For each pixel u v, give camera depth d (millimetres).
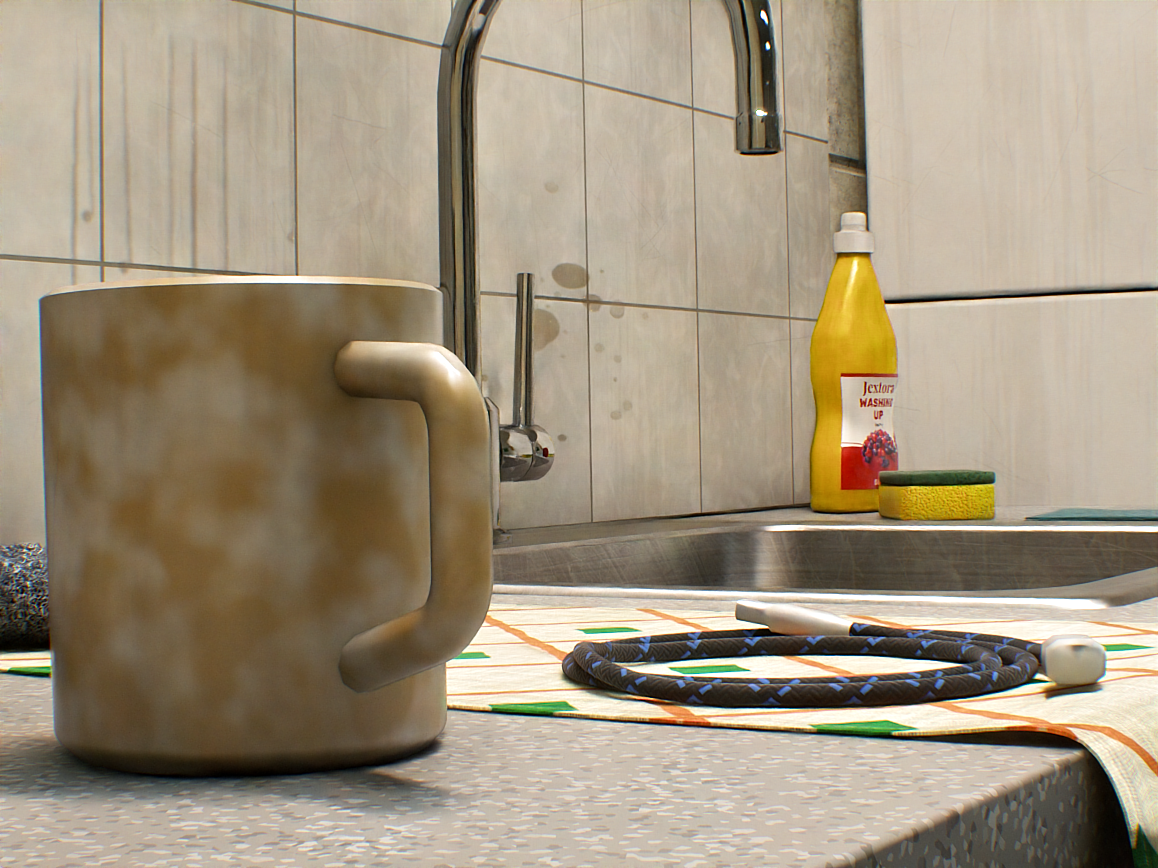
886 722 427
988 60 1679
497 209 1304
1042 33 1653
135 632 381
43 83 981
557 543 1151
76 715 391
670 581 1246
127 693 382
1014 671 474
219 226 1087
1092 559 1195
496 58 1306
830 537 1289
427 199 1243
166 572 378
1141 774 398
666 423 1477
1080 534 1200
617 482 1420
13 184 965
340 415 385
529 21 1338
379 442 391
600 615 698
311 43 1152
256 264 1112
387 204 1209
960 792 349
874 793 351
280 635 380
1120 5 1616
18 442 966
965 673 479
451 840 318
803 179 1670
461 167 1147
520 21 1330
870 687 453
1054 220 1650
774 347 1621
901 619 658
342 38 1176
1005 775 365
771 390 1615
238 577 378
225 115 1092
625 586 791
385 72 1209
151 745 380
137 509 380
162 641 379
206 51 1079
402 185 1222
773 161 1626
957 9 1693
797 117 1664
